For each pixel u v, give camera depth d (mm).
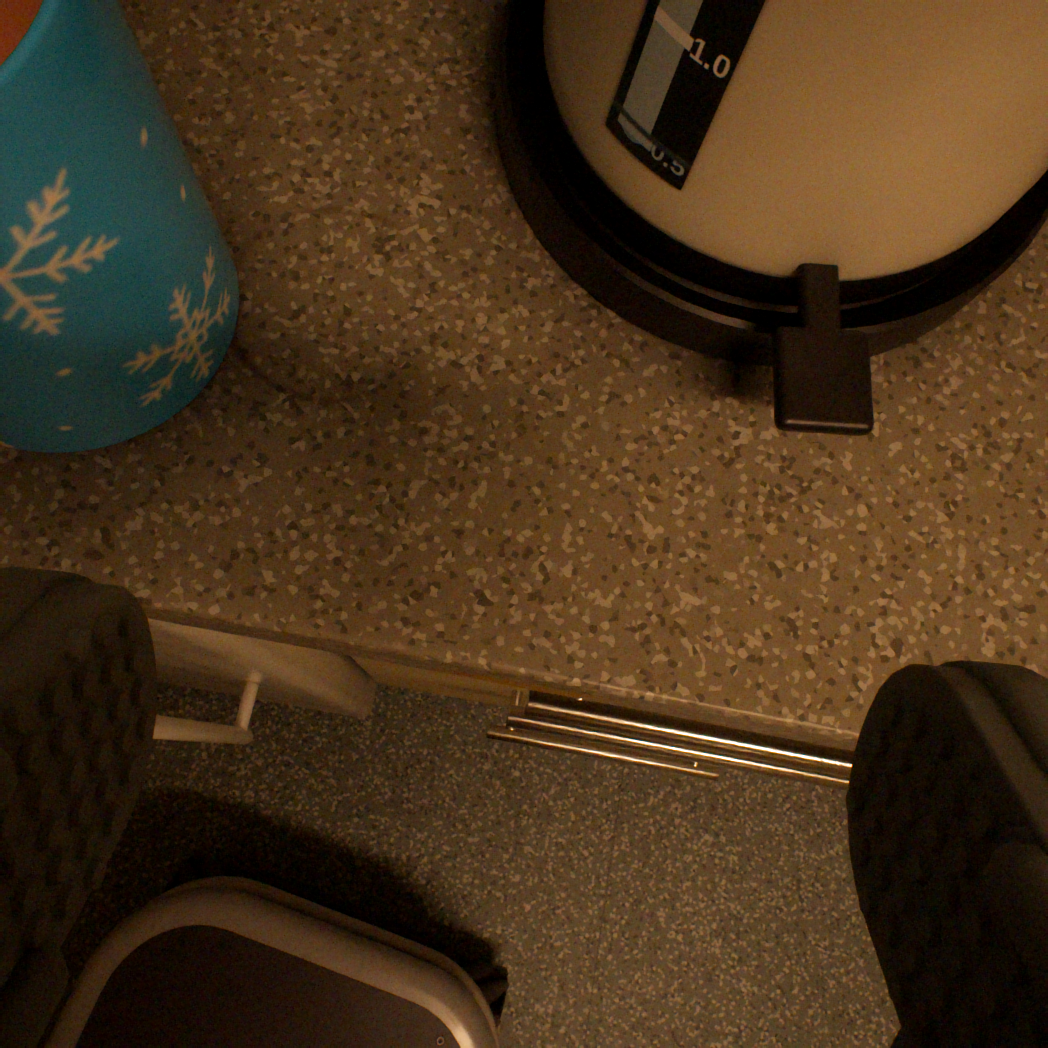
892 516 269
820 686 254
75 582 77
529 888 1086
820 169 211
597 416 269
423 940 970
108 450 254
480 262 280
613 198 253
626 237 263
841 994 1086
